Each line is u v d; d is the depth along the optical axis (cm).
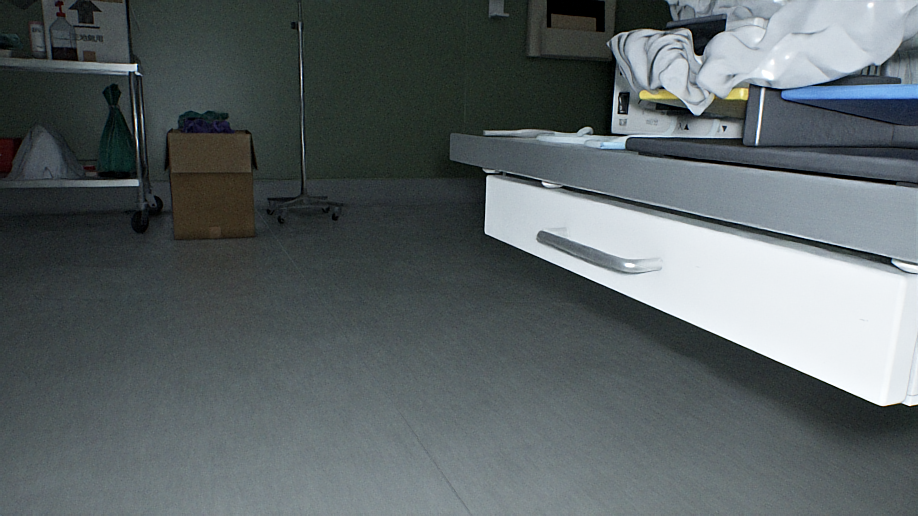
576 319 201.4
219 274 241.5
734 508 106.7
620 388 151.9
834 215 35.8
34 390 141.9
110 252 270.9
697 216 52.9
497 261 275.2
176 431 126.1
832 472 118.4
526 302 217.7
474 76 428.8
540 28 432.2
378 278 242.5
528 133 87.3
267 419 132.0
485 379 154.7
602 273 59.8
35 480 108.7
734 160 46.4
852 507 107.9
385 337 180.8
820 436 131.7
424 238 319.0
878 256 39.2
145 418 130.9
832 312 38.5
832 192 35.8
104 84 353.1
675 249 50.6
